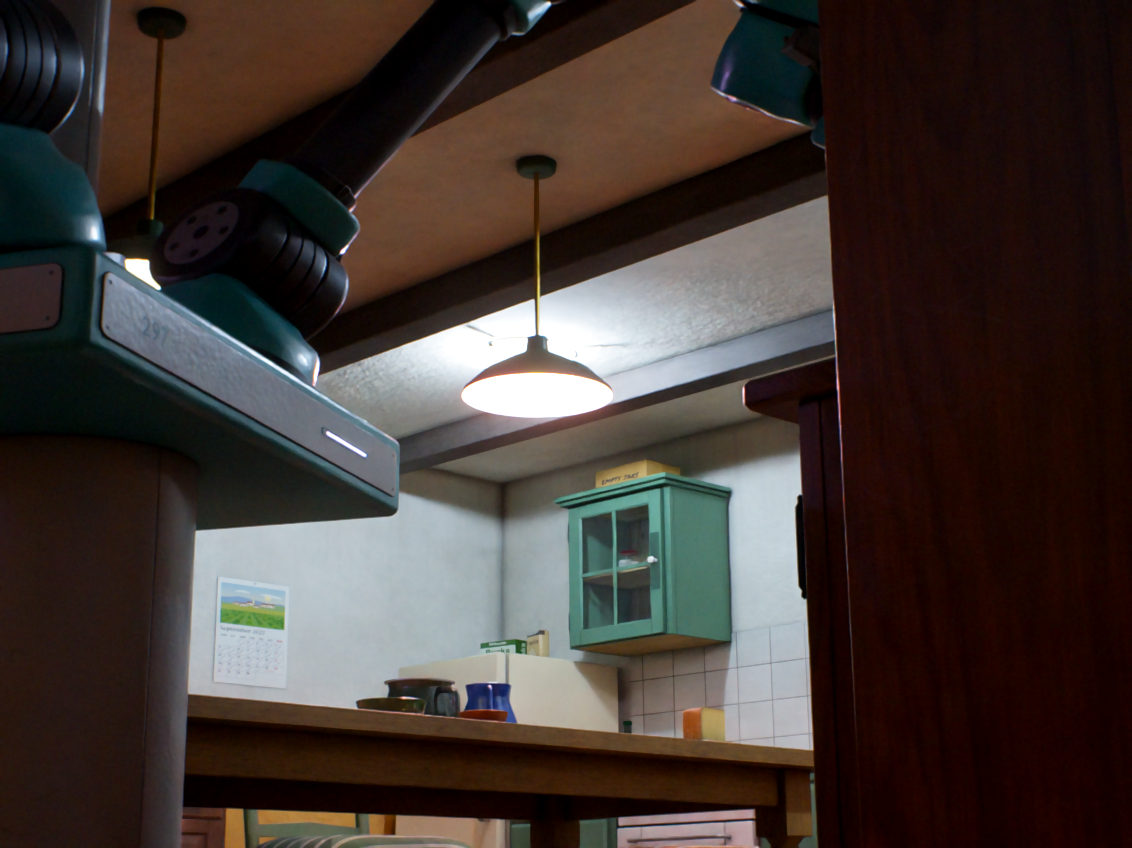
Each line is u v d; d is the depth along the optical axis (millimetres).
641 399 5745
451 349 5541
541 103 3866
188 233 1503
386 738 3050
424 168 4197
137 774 1178
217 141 4041
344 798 3854
